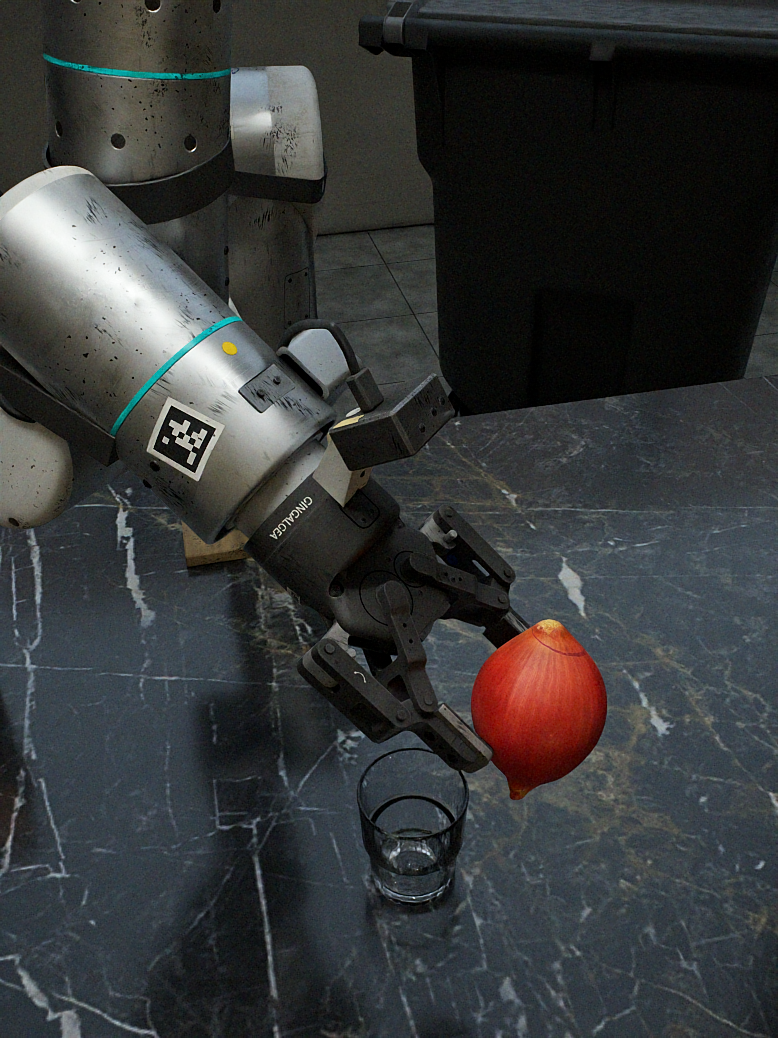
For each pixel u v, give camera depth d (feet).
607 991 2.197
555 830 2.522
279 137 2.719
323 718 2.820
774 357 9.708
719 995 2.187
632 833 2.513
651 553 3.370
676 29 5.423
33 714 2.844
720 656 2.991
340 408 9.064
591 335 6.928
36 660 3.011
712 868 2.432
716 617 3.123
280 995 2.199
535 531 3.471
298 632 3.092
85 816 2.572
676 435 3.935
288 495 1.680
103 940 2.305
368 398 1.520
